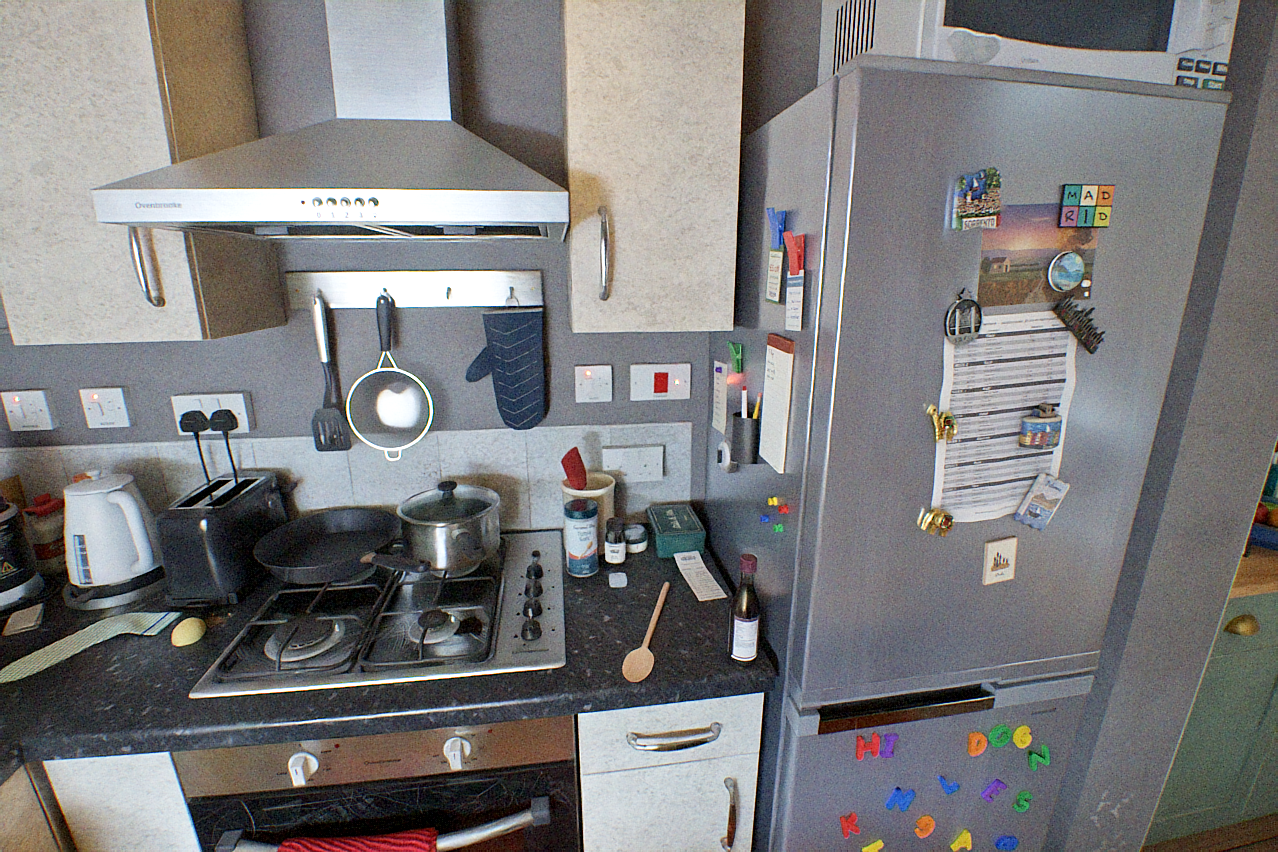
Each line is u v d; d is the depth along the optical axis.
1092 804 1.142
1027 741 0.950
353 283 1.186
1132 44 0.741
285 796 0.841
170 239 0.861
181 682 0.860
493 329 1.224
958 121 0.661
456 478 1.342
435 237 1.091
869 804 0.940
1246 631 1.240
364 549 1.196
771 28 1.196
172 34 0.835
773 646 0.965
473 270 1.218
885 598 0.828
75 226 0.835
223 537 1.037
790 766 0.905
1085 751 1.114
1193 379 0.898
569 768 0.908
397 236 1.069
